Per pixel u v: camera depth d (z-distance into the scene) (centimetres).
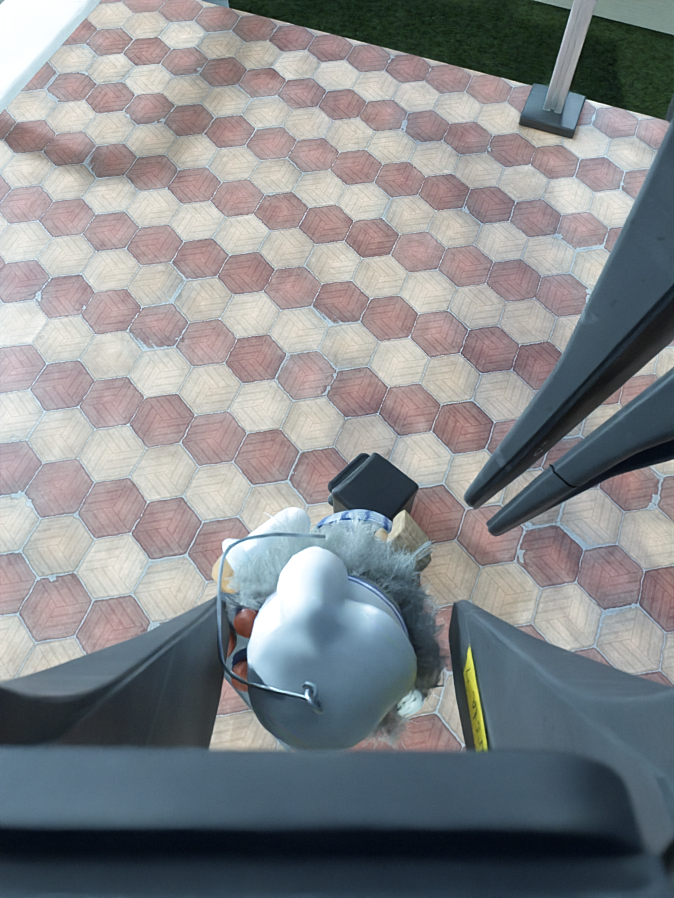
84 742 7.3
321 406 62.7
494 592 55.6
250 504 58.5
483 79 82.8
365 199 73.9
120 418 61.8
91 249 70.1
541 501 13.8
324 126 78.7
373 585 13.9
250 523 57.7
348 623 12.1
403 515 19.0
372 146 77.5
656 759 6.2
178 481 59.2
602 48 208.5
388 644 12.1
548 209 73.9
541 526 58.1
